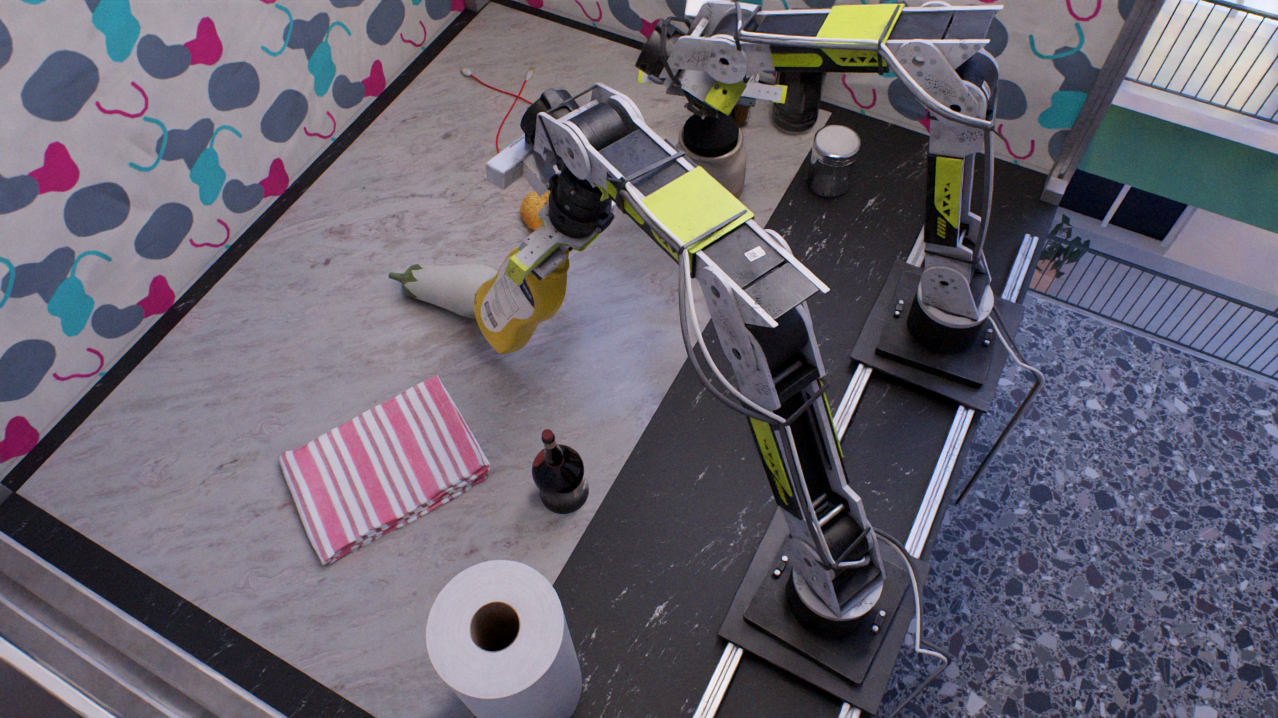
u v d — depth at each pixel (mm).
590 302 1279
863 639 972
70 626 357
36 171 1031
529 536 1089
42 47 981
